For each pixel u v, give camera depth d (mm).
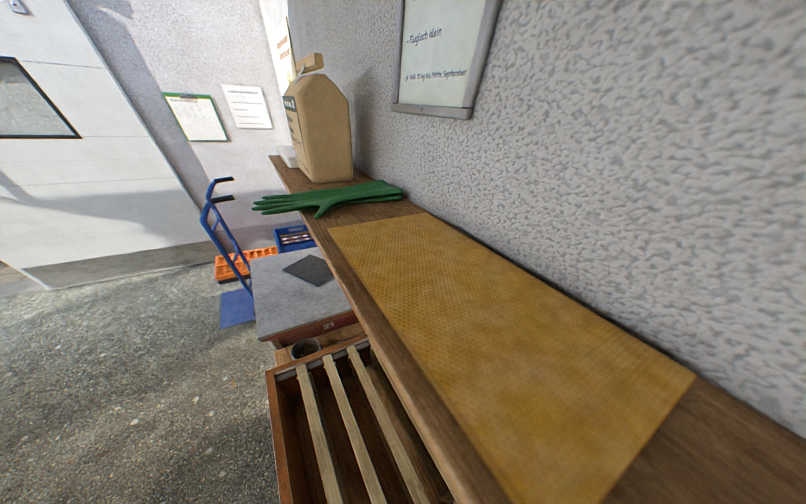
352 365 753
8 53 1059
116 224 1655
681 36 166
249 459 1009
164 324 1561
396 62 429
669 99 180
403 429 706
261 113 1646
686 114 175
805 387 167
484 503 134
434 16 335
